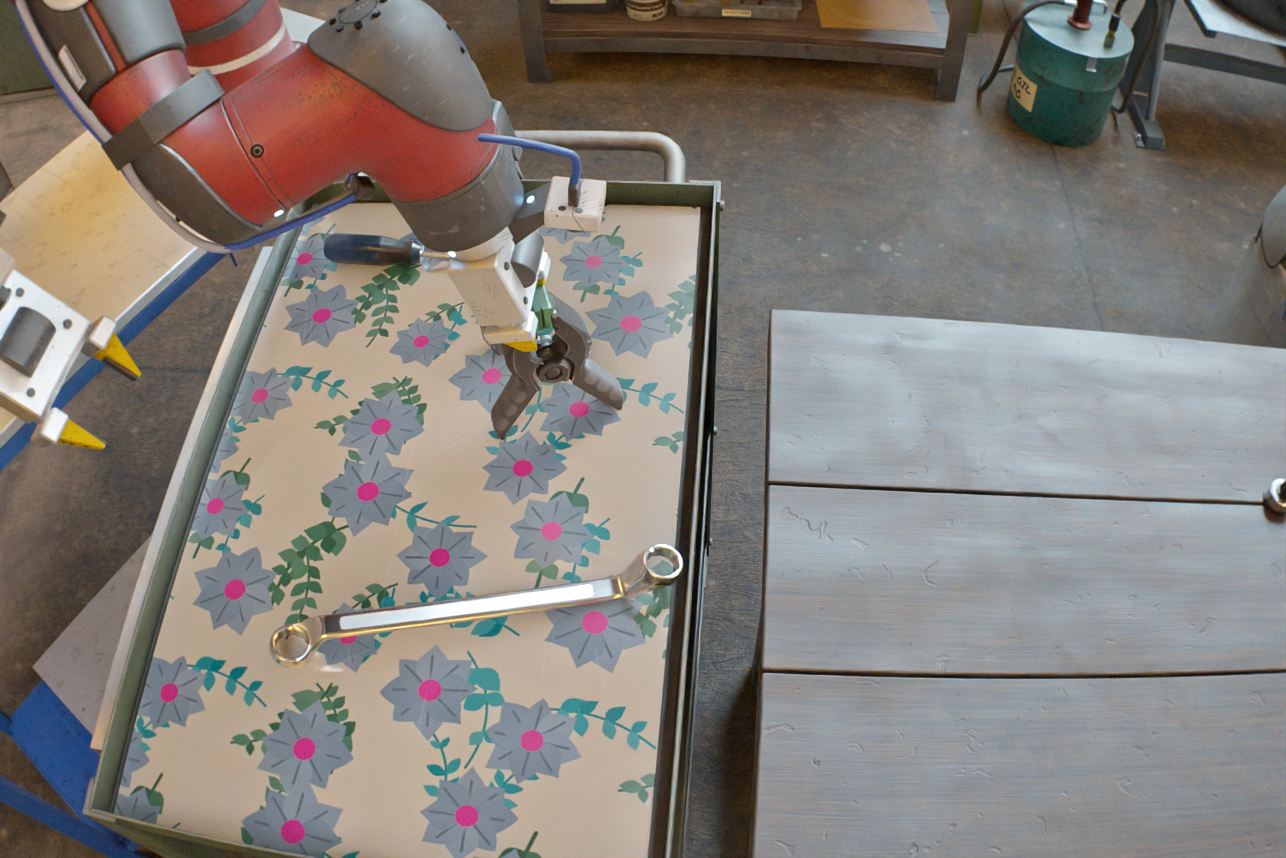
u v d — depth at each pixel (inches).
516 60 103.64
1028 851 26.08
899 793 27.41
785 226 87.59
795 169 91.83
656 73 101.11
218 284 87.00
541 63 98.91
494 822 27.65
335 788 28.26
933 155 92.72
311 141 21.92
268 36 42.09
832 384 35.58
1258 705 27.82
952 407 34.84
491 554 32.58
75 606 69.07
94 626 57.35
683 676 28.99
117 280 39.07
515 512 33.42
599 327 37.69
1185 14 109.73
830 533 32.30
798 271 84.52
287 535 33.21
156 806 27.82
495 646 30.78
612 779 28.30
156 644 30.99
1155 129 92.80
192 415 78.74
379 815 27.79
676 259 39.49
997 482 33.06
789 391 35.48
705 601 68.14
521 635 30.96
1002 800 27.03
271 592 32.01
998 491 32.89
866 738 28.43
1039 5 85.21
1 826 58.94
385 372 36.94
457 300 38.77
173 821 27.56
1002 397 35.00
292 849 27.16
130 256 39.85
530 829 27.51
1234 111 97.97
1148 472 32.97
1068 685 28.87
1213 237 86.29
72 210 42.05
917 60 94.20
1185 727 27.71
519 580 32.03
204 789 28.18
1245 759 26.86
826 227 87.39
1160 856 25.50
